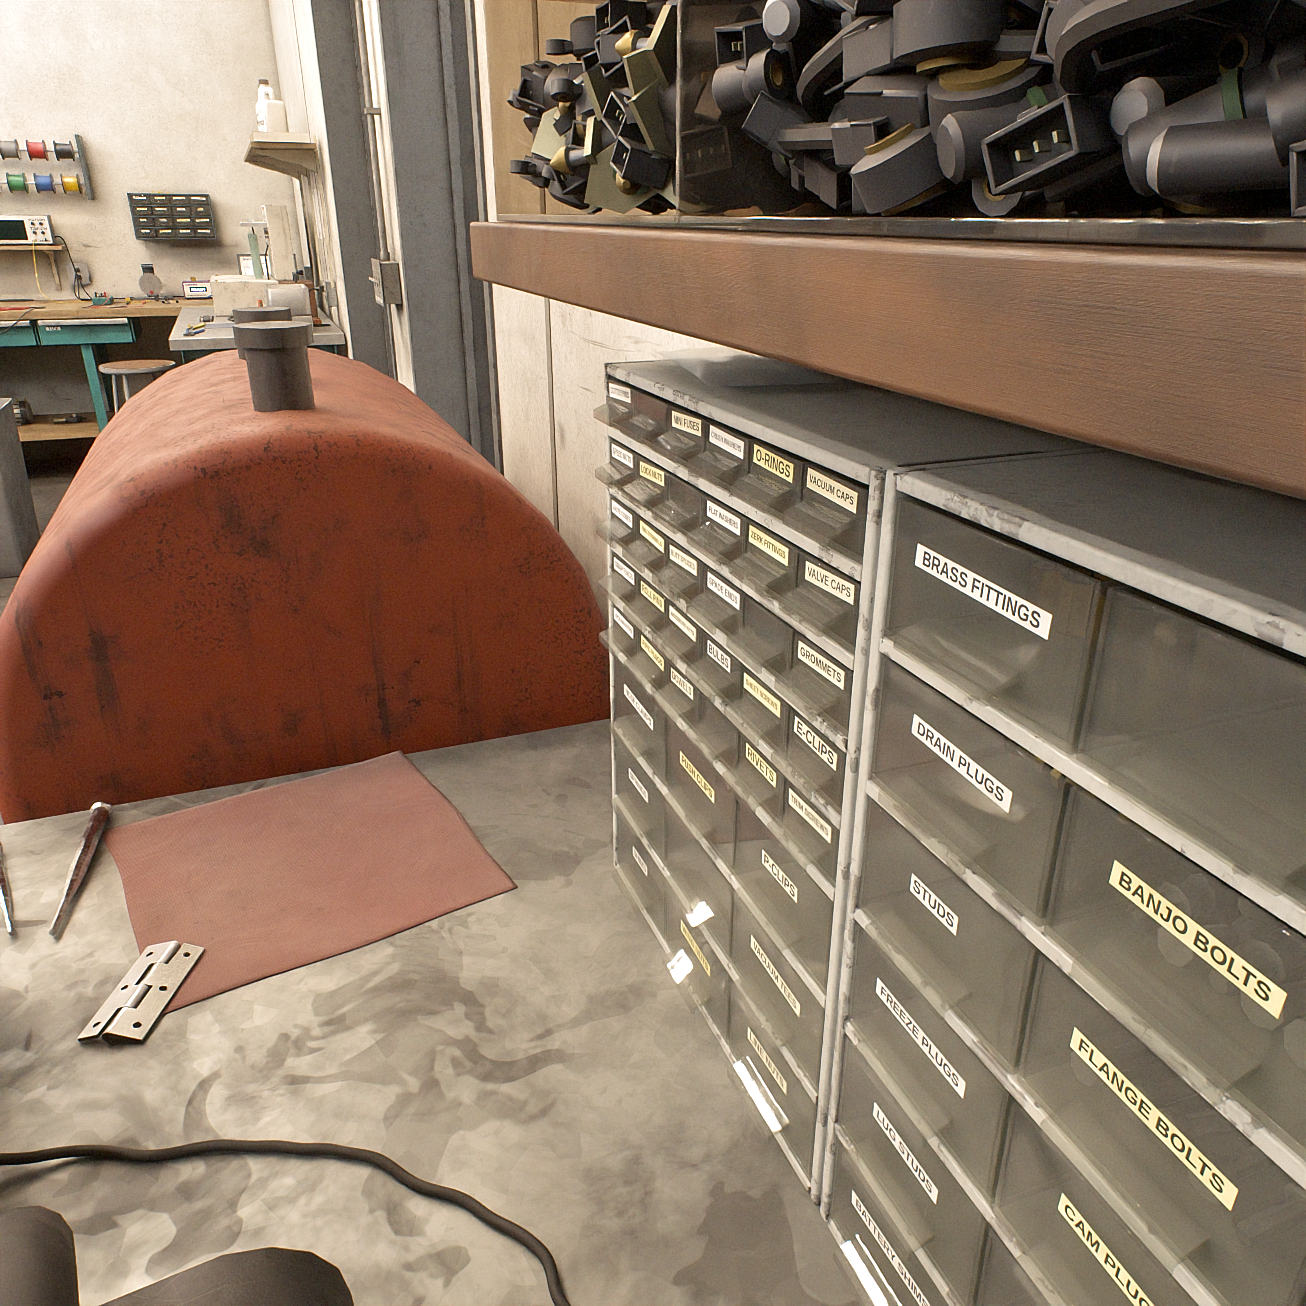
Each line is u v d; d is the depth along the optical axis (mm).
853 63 317
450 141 2497
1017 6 279
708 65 444
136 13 5544
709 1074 718
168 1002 781
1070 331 213
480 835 992
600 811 1032
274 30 5622
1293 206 197
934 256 251
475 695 1192
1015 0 276
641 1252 596
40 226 5598
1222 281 179
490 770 1108
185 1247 601
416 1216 618
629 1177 642
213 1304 394
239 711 1097
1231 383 180
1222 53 255
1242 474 181
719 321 368
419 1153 659
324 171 4200
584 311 1305
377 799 1052
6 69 5438
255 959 827
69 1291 335
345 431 1045
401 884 919
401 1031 756
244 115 5885
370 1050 739
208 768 1109
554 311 1429
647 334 1113
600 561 1398
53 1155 650
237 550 1035
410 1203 626
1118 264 199
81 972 816
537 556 1155
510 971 815
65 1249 353
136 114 5705
